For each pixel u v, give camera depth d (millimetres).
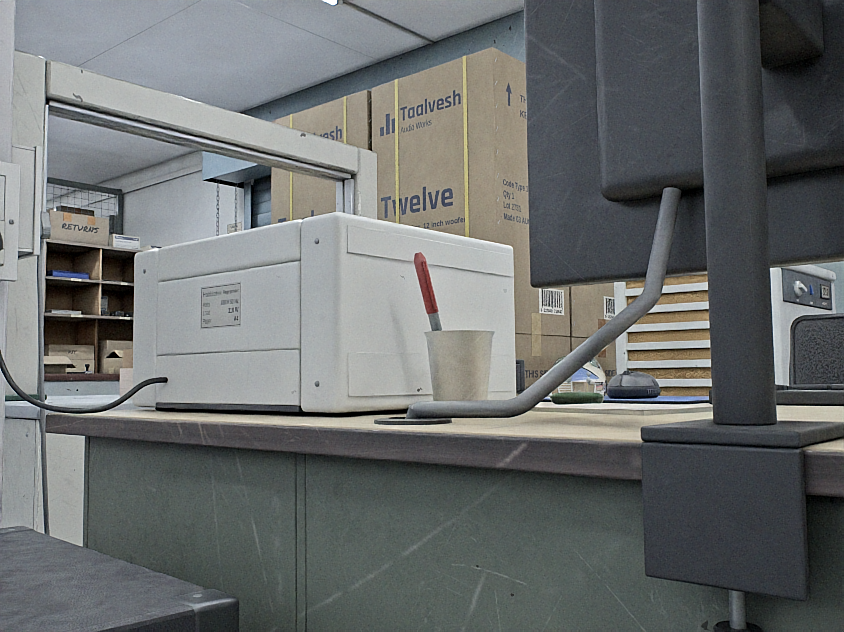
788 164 544
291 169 2057
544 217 696
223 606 552
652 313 2001
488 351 725
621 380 1050
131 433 780
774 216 571
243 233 820
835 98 524
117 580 615
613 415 705
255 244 806
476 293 880
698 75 585
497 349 903
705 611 441
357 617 613
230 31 3568
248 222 4895
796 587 376
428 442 536
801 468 379
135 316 948
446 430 534
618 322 579
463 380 711
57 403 1274
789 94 543
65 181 5718
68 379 4126
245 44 3708
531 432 507
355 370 735
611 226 654
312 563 648
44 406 886
